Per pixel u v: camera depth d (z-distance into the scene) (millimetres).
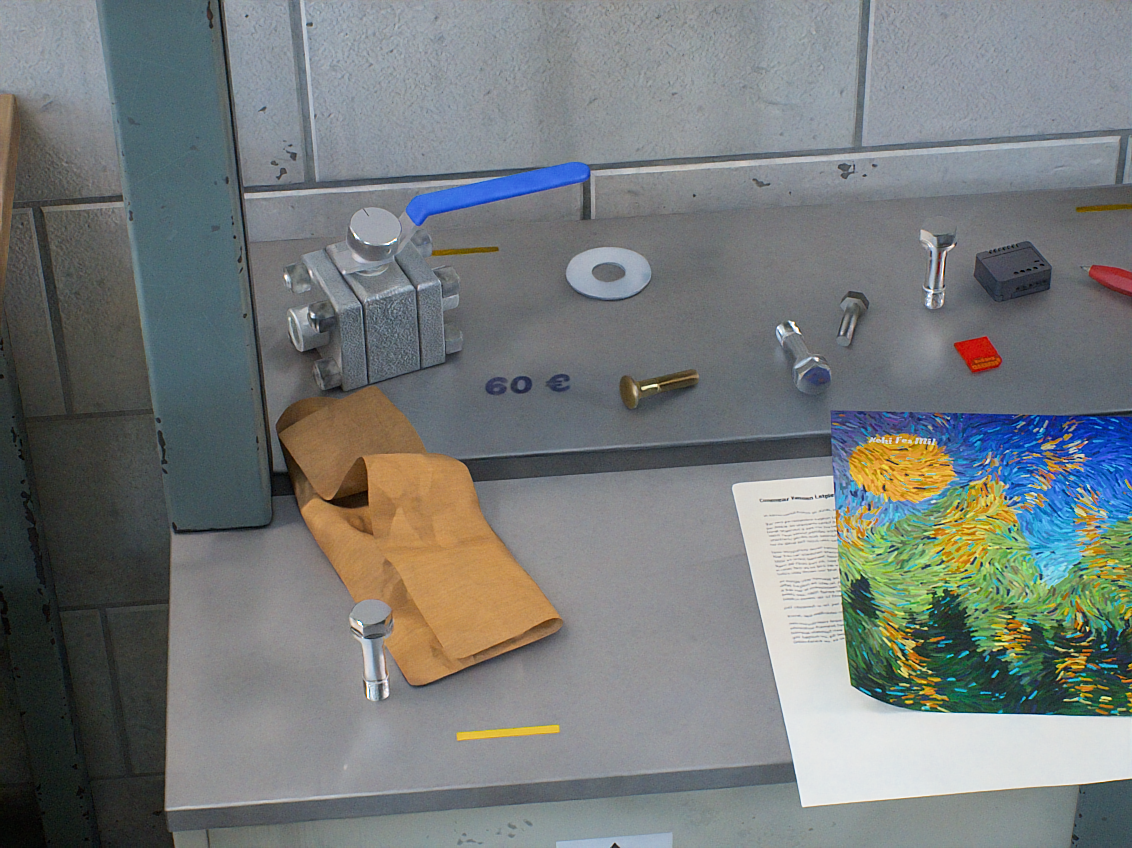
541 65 2009
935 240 1921
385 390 1908
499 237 2041
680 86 2031
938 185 2107
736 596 1746
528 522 1803
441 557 1735
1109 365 1915
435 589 1721
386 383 1914
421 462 1778
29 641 2232
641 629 1725
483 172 2066
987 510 1801
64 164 2026
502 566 1736
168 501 1782
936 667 1693
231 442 1753
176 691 1691
